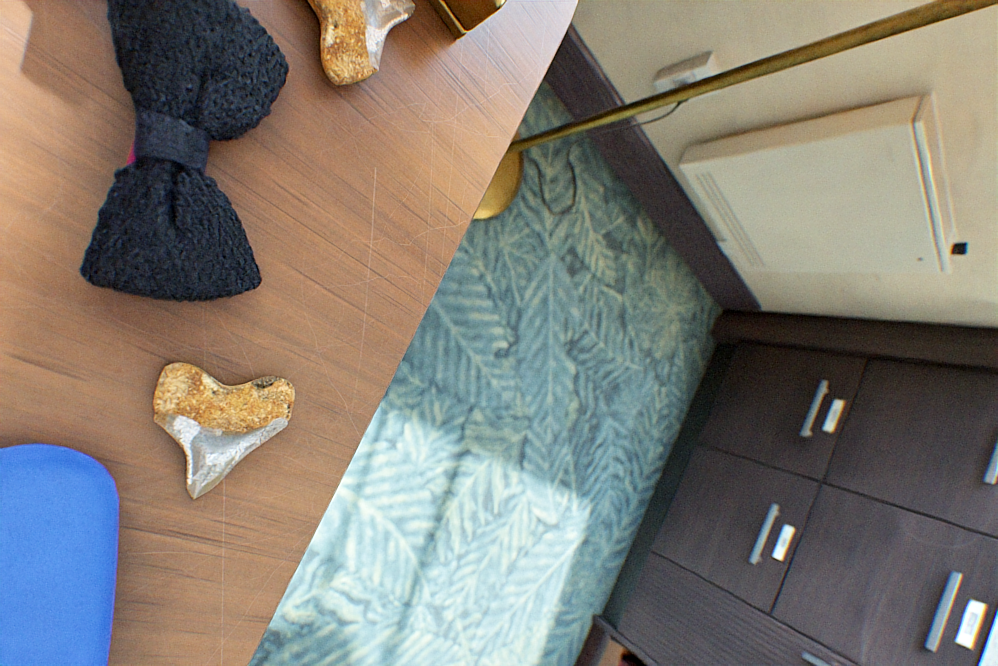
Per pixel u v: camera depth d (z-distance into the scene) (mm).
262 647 1063
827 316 1625
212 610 225
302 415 232
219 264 184
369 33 206
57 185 167
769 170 1058
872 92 886
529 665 1625
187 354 200
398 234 243
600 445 1622
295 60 202
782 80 944
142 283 171
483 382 1281
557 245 1340
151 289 173
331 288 229
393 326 251
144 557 205
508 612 1513
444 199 254
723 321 1863
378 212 235
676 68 1009
